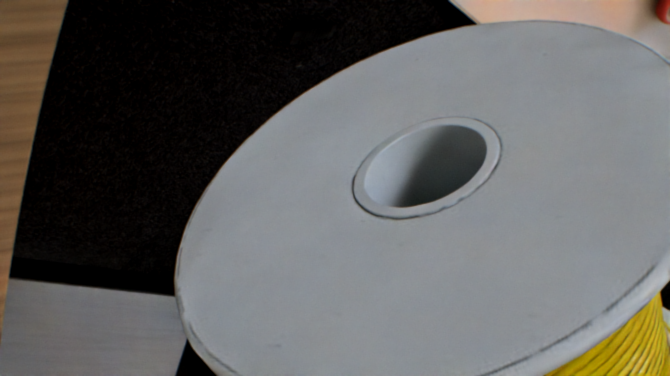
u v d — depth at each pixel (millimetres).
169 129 1506
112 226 1718
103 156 1483
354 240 110
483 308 91
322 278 107
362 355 95
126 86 1332
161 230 1830
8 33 278
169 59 1321
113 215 1682
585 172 99
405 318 96
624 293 83
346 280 105
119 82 1313
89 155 1458
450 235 102
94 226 1684
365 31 1484
